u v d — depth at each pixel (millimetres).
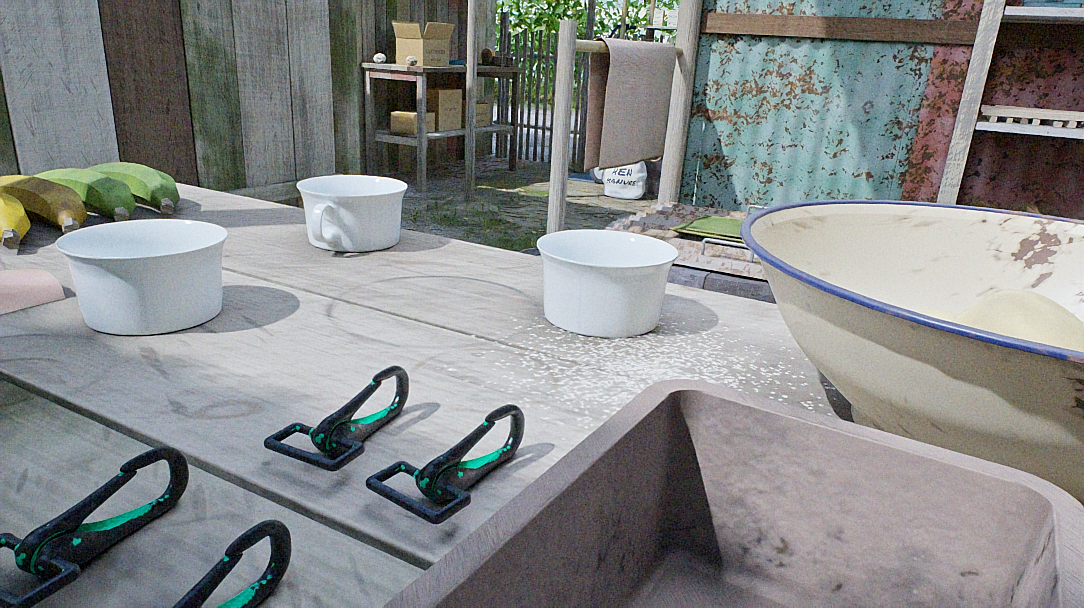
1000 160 2513
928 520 234
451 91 5523
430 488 304
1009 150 2499
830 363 342
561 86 2069
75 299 521
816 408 420
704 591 267
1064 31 2319
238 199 849
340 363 443
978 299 478
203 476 324
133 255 521
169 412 376
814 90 2737
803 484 253
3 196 647
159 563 270
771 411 255
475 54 4675
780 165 2868
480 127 5892
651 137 2695
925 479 232
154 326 465
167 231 528
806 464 251
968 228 489
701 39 2875
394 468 315
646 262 554
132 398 388
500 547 179
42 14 2318
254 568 271
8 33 2247
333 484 324
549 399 413
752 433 259
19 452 335
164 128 2754
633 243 562
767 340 516
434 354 463
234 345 460
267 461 339
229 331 480
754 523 265
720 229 2441
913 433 332
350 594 261
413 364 447
